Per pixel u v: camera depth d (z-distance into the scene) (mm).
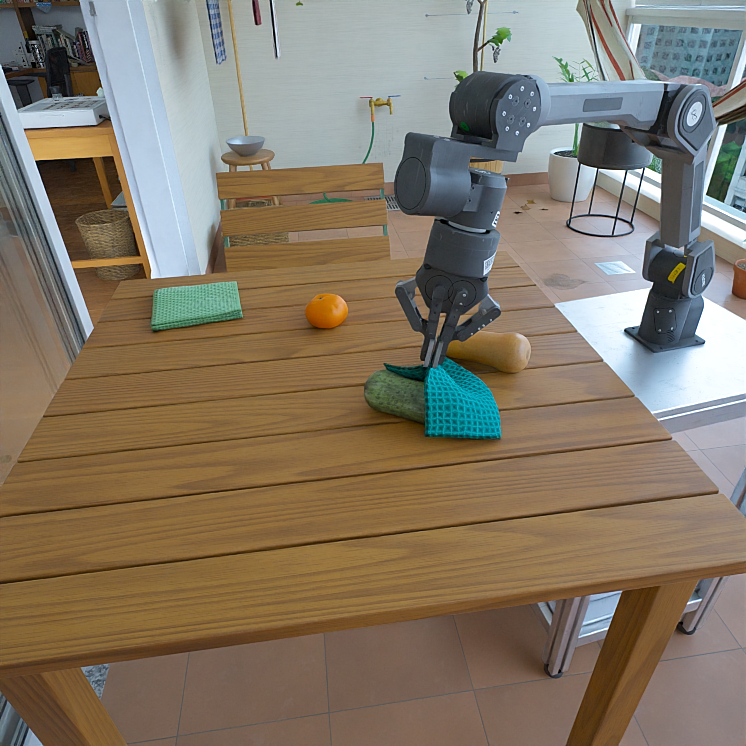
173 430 715
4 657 470
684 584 600
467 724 1096
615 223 3197
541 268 2903
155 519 592
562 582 515
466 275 592
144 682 1182
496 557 540
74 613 502
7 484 642
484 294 625
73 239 3465
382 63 3596
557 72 3765
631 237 3233
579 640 1101
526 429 697
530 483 620
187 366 841
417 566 534
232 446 686
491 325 919
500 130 521
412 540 560
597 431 690
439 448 672
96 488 632
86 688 623
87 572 545
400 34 3519
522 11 3539
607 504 594
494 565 532
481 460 657
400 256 3091
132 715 1127
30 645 478
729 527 562
